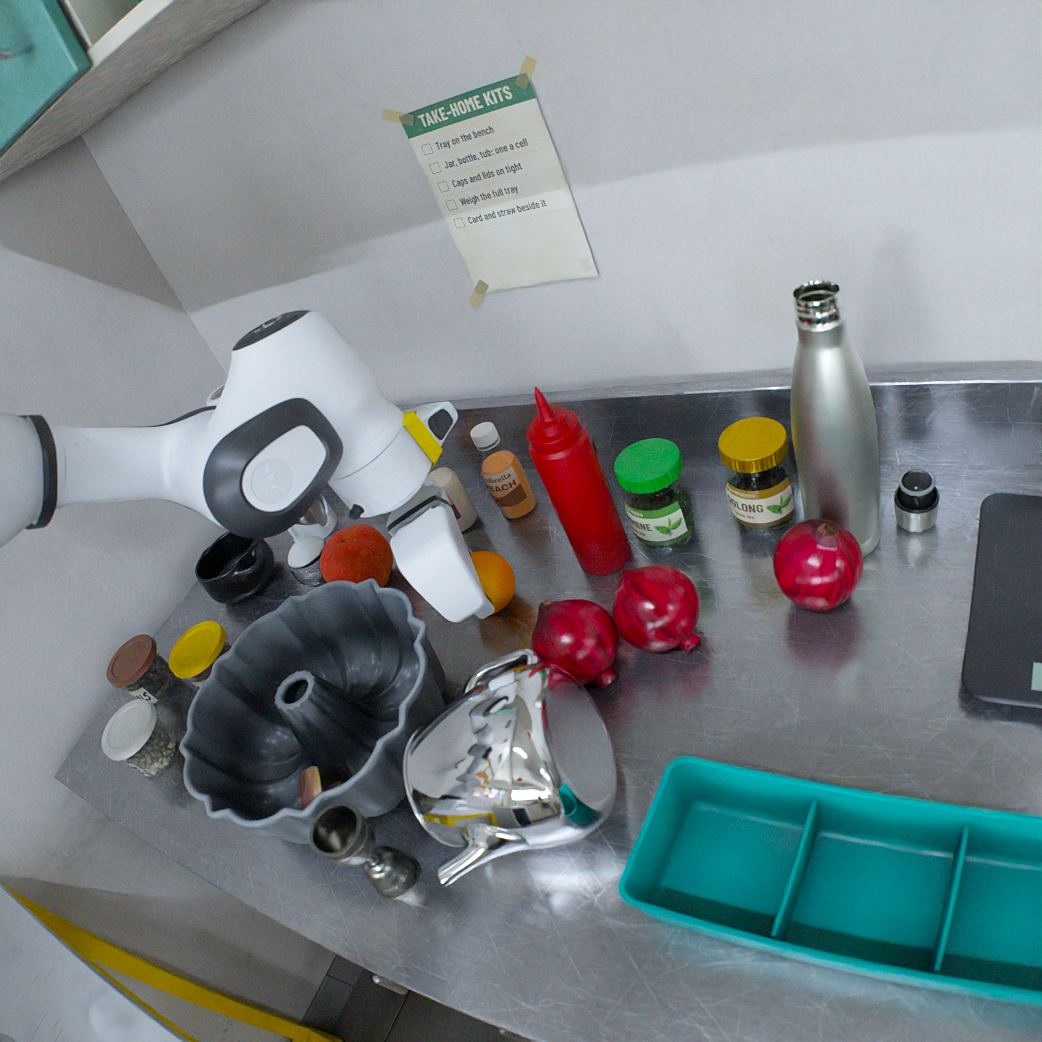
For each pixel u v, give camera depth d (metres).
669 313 0.697
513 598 0.726
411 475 0.586
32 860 0.746
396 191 0.709
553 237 0.681
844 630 0.556
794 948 0.343
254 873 0.573
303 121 0.681
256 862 0.582
